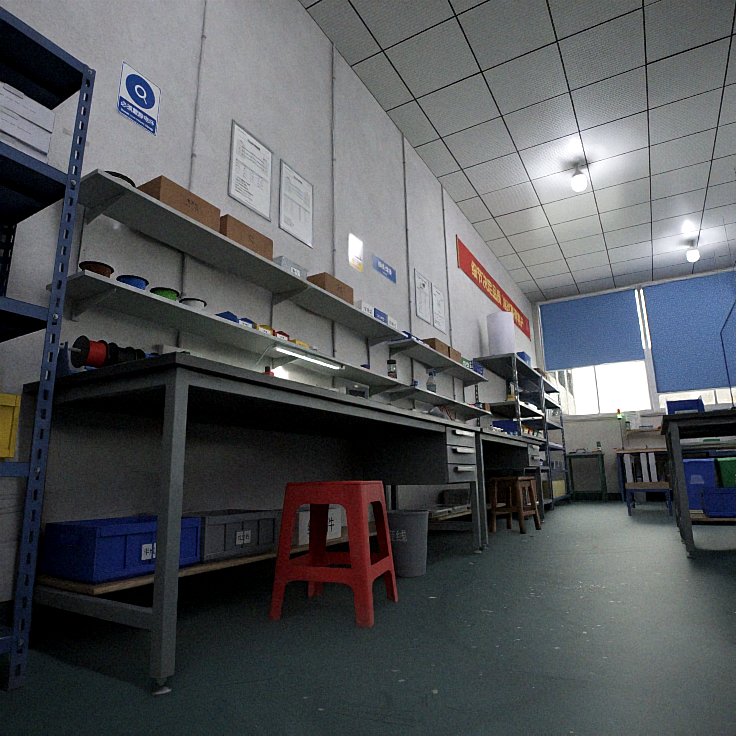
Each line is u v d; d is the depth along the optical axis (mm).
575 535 3725
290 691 1091
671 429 2739
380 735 894
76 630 1543
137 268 1984
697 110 4409
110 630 1546
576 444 8643
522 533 3917
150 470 1924
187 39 2375
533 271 8003
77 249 1771
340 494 1719
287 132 3033
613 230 6672
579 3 3375
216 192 2431
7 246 1555
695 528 3894
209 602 1907
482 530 3172
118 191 1697
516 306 8220
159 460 1965
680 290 8181
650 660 1209
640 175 5412
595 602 1784
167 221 1908
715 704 959
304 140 3191
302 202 3072
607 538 3498
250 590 2110
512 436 3934
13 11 1651
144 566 1482
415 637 1453
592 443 8515
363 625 1570
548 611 1688
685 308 8098
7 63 1409
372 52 3780
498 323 5915
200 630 1548
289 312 2830
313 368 2883
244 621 1645
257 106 2801
